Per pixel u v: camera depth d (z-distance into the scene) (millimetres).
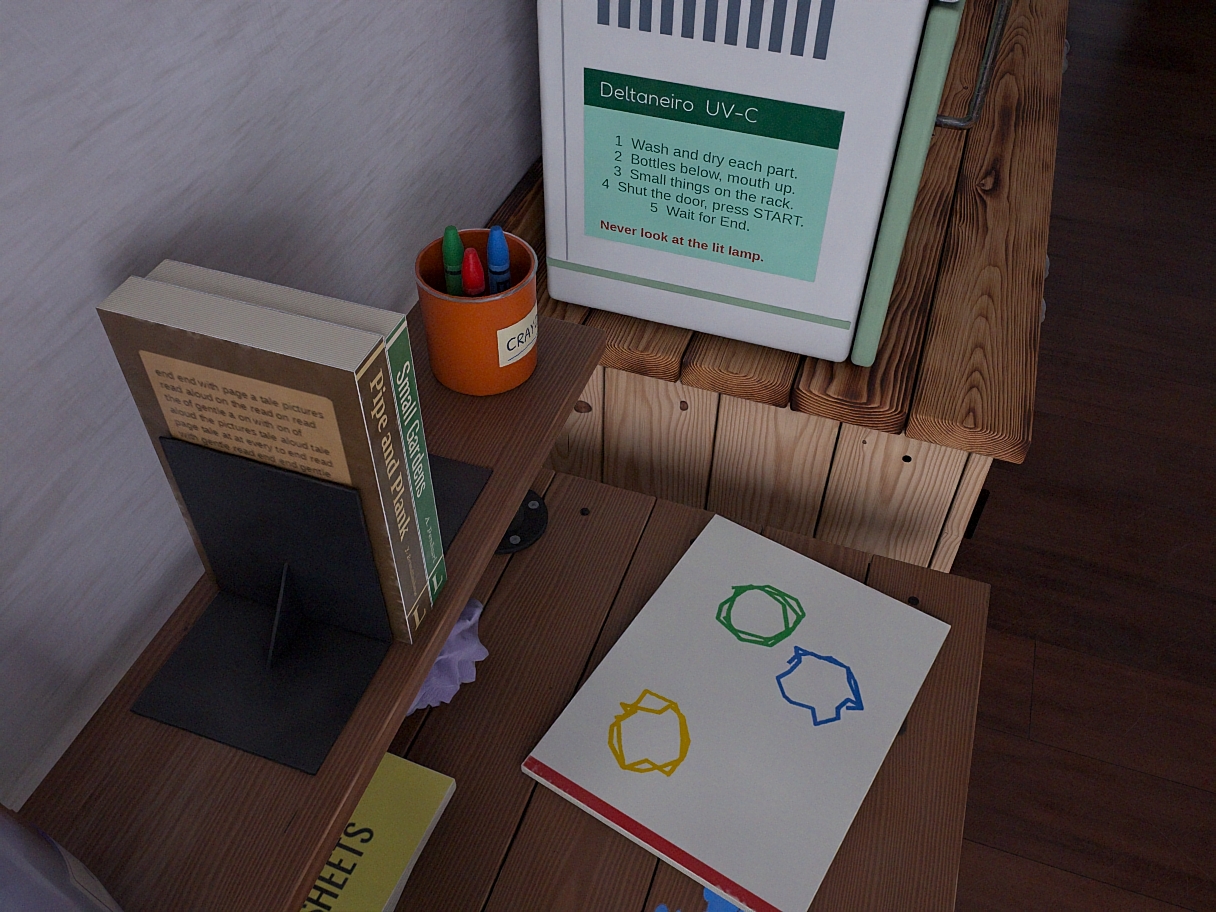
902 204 789
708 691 774
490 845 699
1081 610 1754
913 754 750
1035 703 1627
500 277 704
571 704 765
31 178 457
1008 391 905
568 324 786
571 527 895
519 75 946
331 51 653
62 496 522
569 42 789
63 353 499
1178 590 1786
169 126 531
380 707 555
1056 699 1633
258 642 580
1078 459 2004
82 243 494
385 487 500
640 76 789
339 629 587
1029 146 1203
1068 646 1703
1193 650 1701
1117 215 2609
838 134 768
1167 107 3013
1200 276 2431
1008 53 1374
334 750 537
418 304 800
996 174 1159
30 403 487
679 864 683
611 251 908
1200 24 3420
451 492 661
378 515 508
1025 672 1667
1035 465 1991
